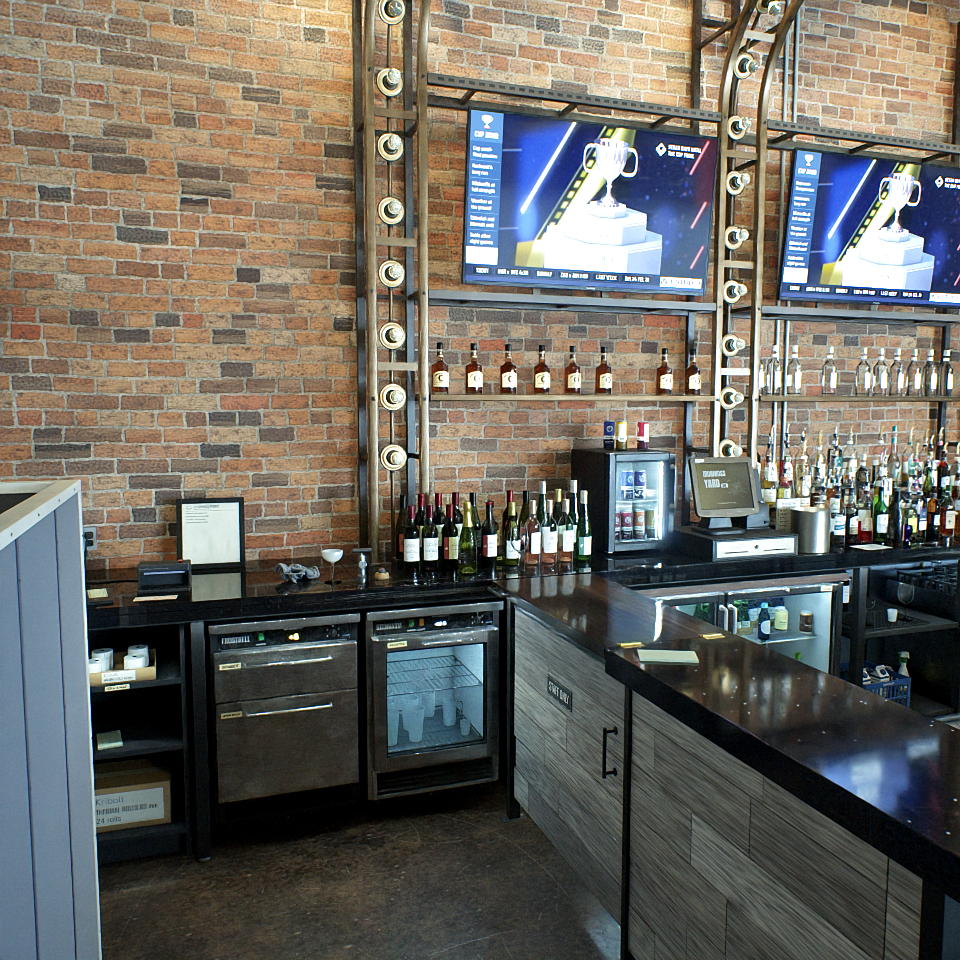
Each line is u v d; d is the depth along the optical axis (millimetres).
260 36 3812
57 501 1957
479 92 4176
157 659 3513
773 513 5001
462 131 4164
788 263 4481
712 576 3939
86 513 3743
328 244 3994
